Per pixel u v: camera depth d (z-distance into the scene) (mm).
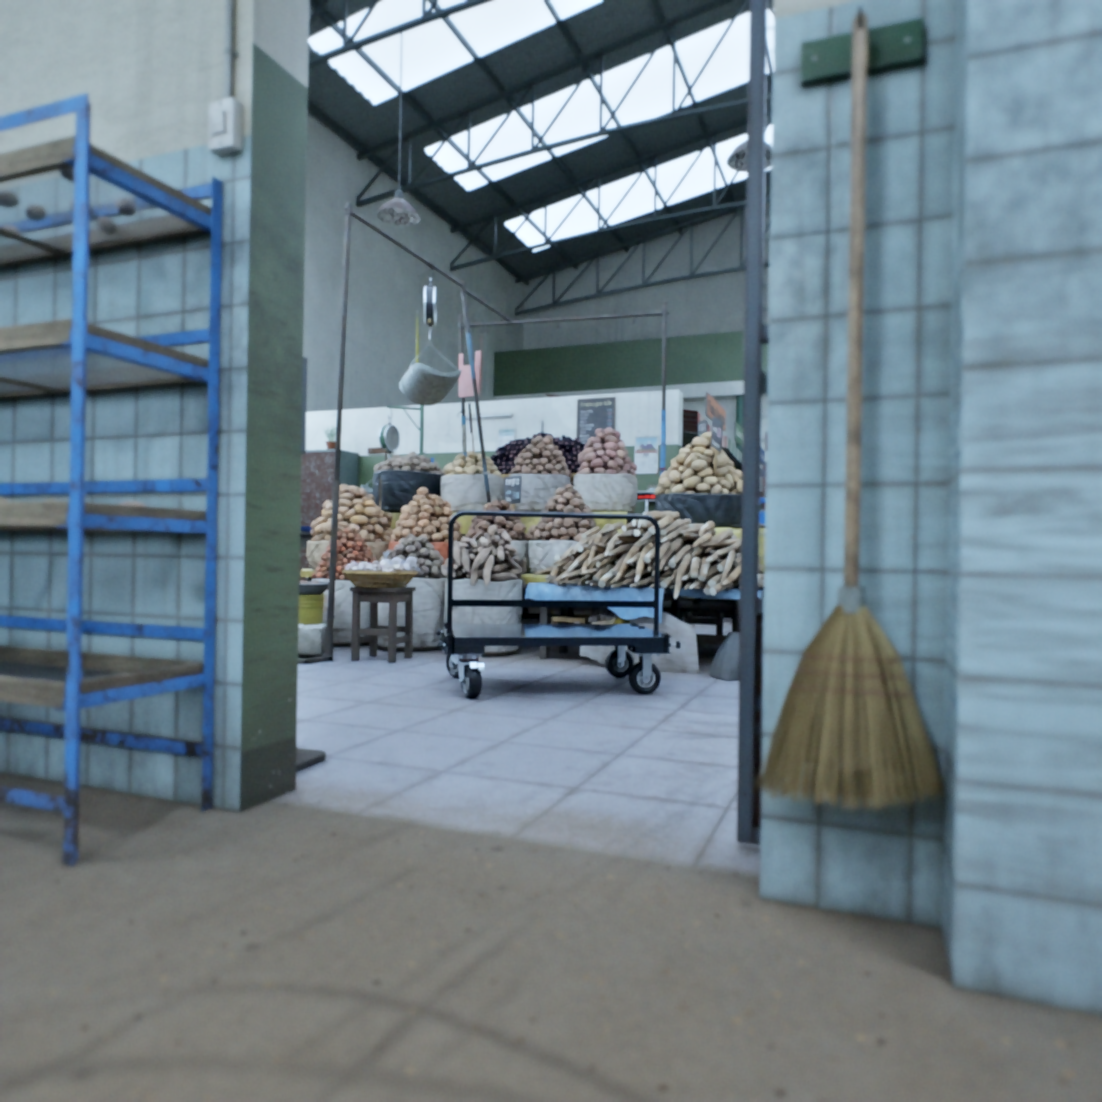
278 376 1999
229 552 1913
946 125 1359
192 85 1966
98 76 2082
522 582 5153
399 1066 967
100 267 2074
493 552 4865
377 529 5812
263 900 1420
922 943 1300
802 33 1445
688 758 2473
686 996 1132
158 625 1984
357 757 2421
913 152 1377
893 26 1369
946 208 1358
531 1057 988
